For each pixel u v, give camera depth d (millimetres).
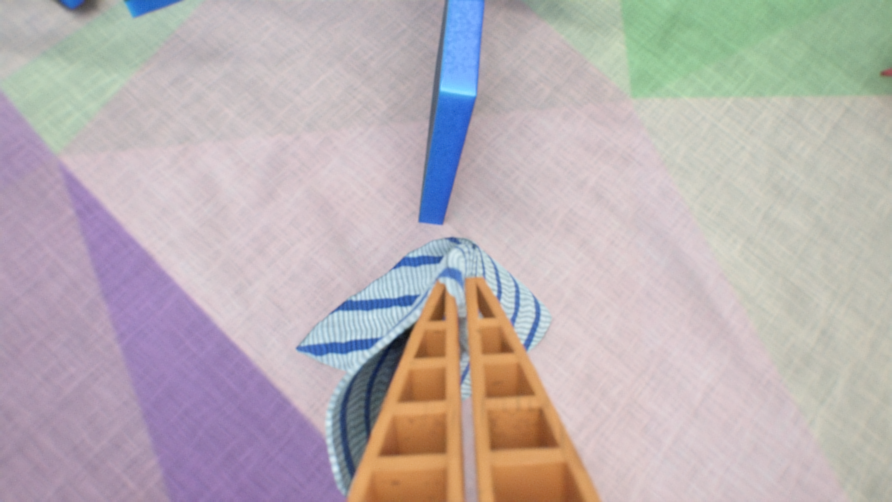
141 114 326
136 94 330
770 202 353
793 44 398
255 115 334
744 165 360
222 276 301
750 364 317
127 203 308
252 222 313
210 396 281
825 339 327
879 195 364
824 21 408
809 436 308
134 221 306
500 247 324
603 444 294
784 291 334
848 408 315
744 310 328
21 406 271
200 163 321
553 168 344
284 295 301
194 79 337
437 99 217
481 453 97
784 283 336
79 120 321
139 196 310
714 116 370
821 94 386
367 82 350
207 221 310
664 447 297
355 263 311
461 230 325
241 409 281
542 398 107
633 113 364
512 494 100
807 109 380
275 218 315
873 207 361
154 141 322
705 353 317
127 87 331
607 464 291
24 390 273
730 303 328
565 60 372
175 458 271
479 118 350
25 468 263
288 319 298
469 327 127
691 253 336
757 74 385
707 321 323
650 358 312
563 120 356
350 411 160
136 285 295
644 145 357
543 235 329
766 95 380
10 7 340
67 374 277
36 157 311
